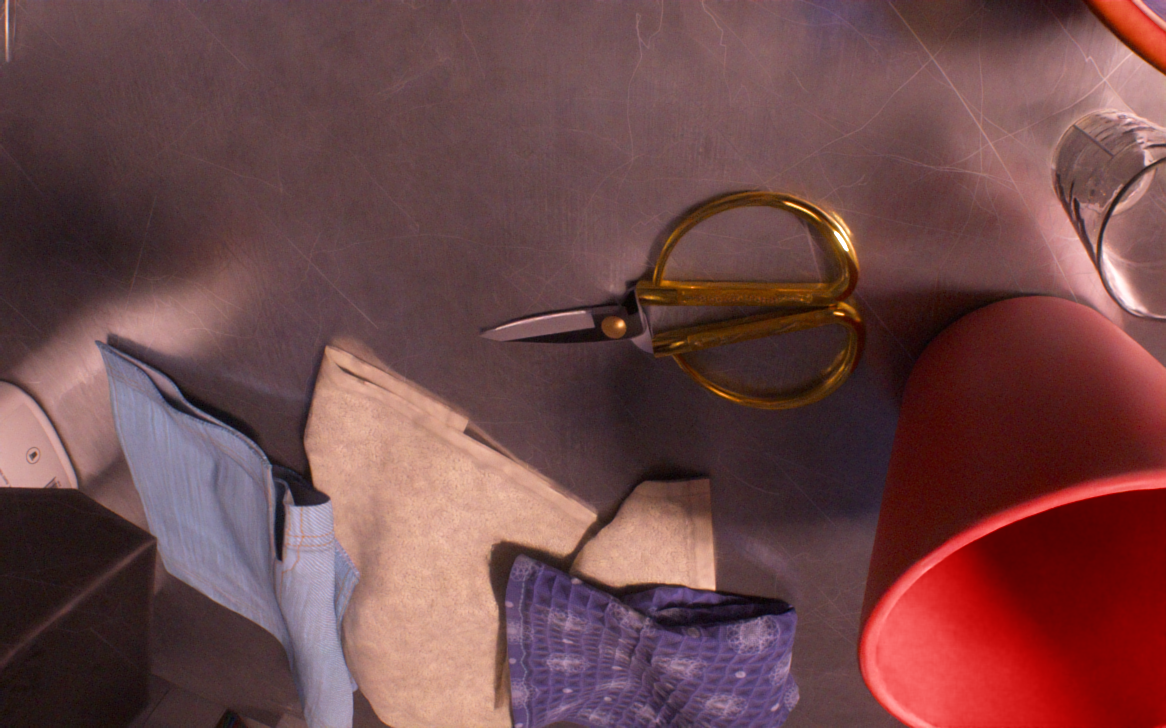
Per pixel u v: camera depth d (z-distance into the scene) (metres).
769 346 0.223
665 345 0.226
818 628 0.294
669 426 0.253
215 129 0.234
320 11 0.199
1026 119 0.163
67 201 0.276
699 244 0.211
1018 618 0.187
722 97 0.184
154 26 0.216
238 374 0.305
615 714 0.376
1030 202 0.175
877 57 0.167
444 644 0.332
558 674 0.335
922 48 0.162
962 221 0.184
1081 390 0.134
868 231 0.194
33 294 0.323
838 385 0.218
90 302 0.310
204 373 0.312
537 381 0.258
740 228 0.204
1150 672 0.152
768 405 0.230
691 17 0.175
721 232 0.207
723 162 0.195
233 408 0.320
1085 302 0.184
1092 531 0.191
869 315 0.208
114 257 0.287
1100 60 0.149
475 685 0.356
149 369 0.317
